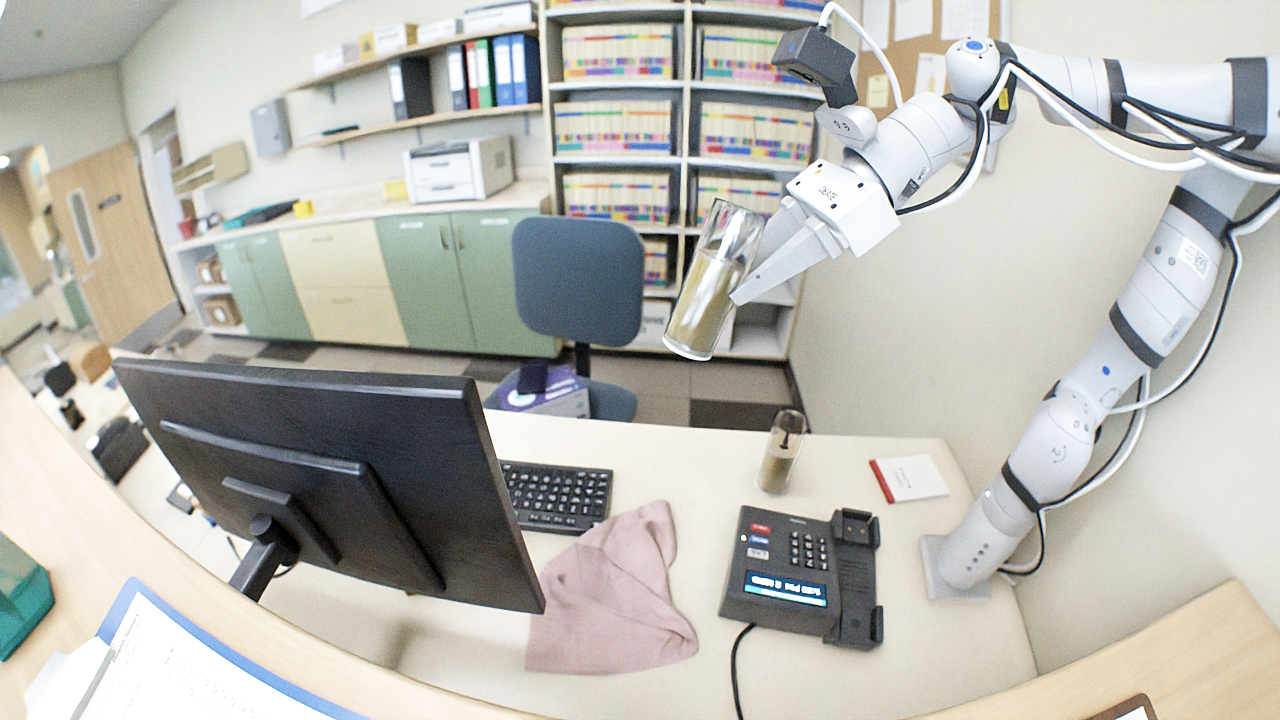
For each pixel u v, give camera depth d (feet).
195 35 4.972
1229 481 0.386
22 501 0.491
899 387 3.196
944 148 0.934
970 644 1.305
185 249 7.326
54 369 2.381
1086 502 1.116
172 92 5.786
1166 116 0.373
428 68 5.825
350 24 5.377
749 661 1.461
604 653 1.496
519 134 6.491
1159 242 0.584
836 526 1.842
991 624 1.351
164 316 9.088
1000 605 1.416
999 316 1.943
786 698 1.306
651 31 4.592
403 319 7.076
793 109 5.667
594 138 5.501
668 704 1.333
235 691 0.415
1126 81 0.444
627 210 6.055
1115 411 0.937
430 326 7.080
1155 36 0.457
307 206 6.198
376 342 7.482
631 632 1.552
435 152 5.389
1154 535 0.668
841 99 0.957
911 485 2.125
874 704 1.208
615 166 6.467
